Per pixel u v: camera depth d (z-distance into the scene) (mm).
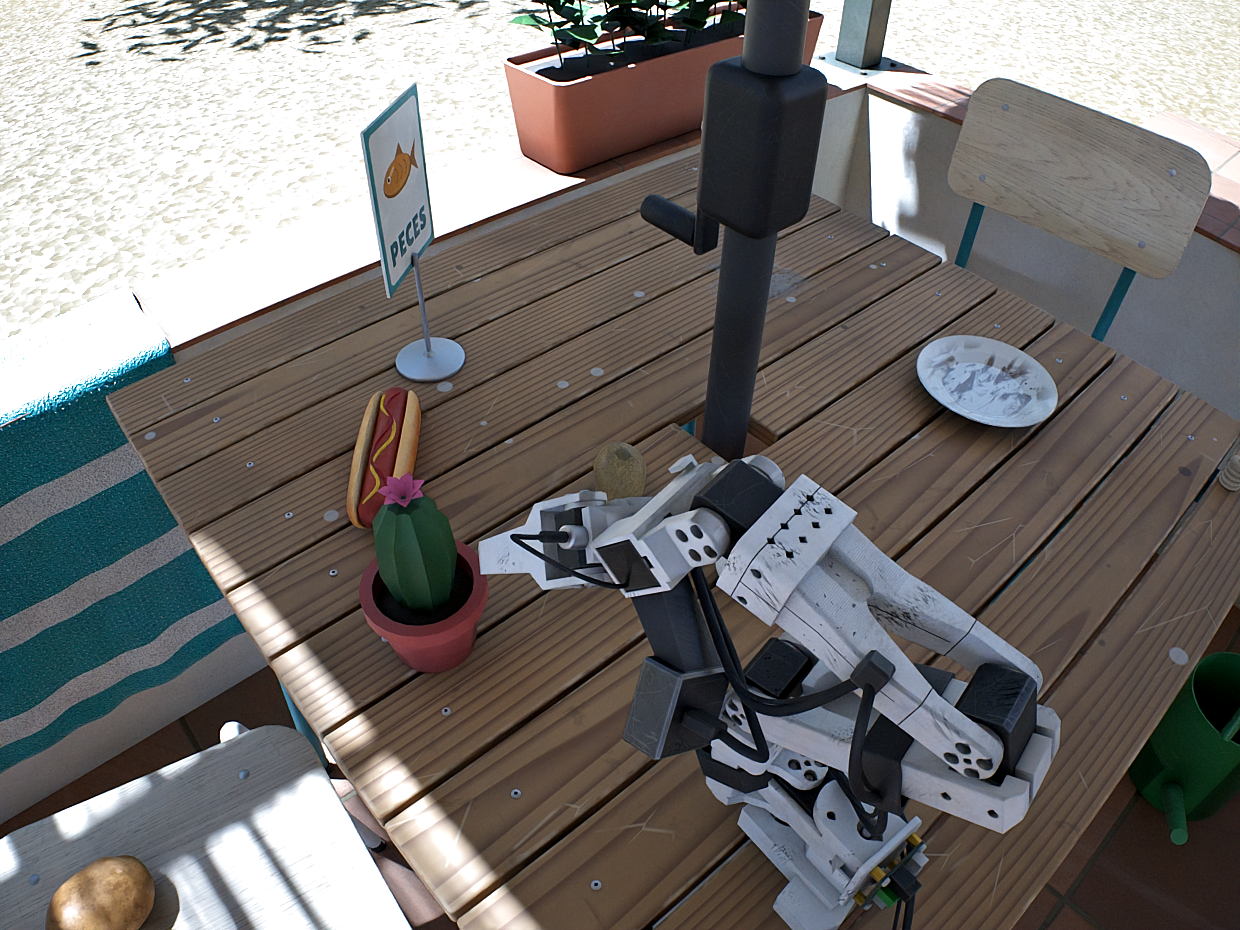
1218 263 1278
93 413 947
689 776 516
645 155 1353
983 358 809
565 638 586
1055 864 472
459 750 524
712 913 456
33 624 1031
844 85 1612
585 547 410
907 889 396
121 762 1253
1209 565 638
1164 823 1209
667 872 473
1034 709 331
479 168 1311
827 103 1591
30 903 677
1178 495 693
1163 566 637
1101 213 1166
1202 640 586
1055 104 1149
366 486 642
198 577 1192
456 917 461
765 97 509
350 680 557
